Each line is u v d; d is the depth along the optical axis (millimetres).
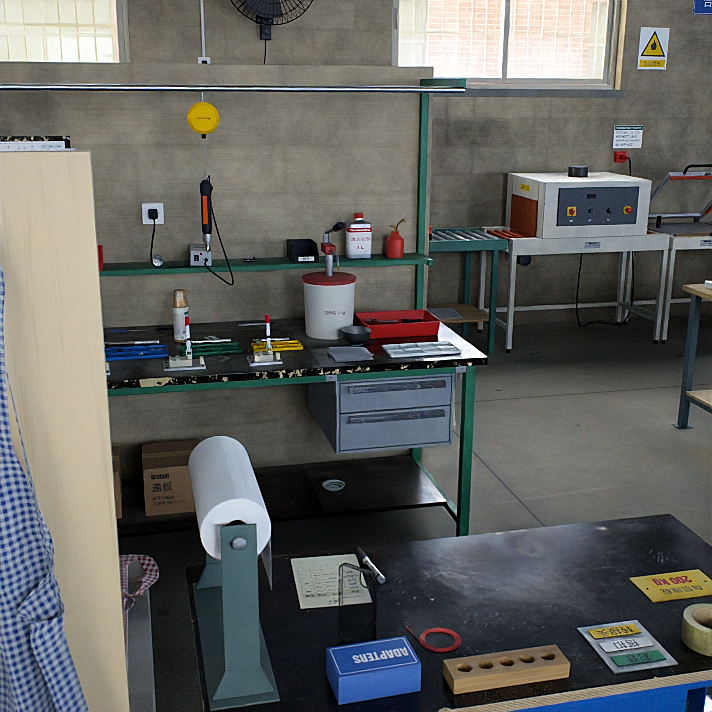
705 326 7418
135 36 6192
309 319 3733
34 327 1302
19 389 1320
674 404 5596
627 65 7058
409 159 3990
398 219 4051
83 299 1307
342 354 3502
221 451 1769
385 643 1696
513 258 6442
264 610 1901
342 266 3872
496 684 1660
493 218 7138
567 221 6413
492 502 4265
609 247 6593
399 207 4037
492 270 6452
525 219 6654
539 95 6952
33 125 3603
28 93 3568
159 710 2836
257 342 3596
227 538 1539
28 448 1346
